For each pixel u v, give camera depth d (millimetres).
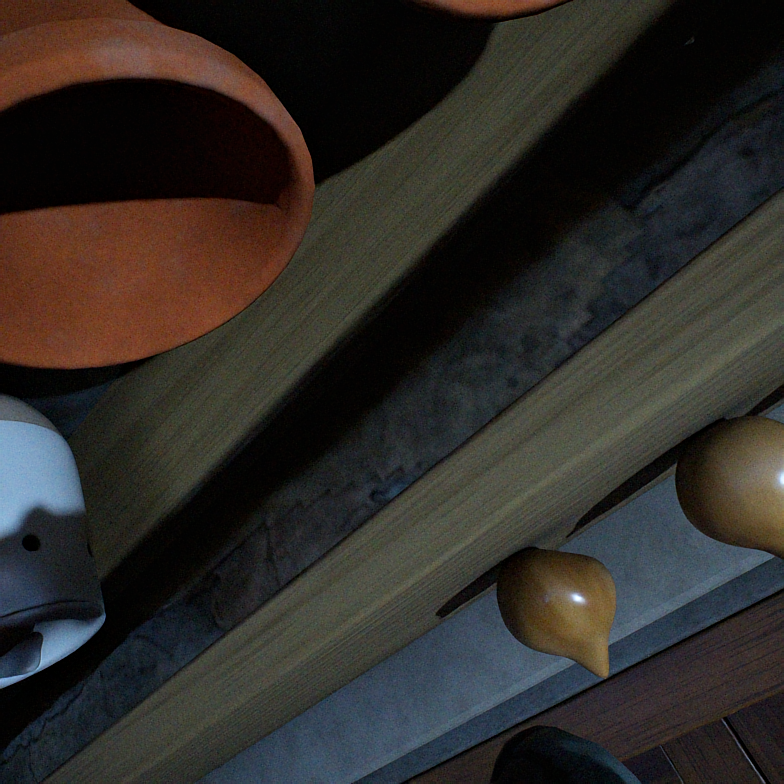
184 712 227
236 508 467
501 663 351
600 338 149
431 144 289
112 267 250
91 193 256
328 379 333
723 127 300
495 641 353
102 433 427
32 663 331
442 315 373
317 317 324
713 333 135
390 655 362
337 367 328
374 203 306
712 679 436
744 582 427
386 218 302
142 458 402
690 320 138
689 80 312
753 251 131
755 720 445
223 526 475
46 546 318
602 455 154
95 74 151
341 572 189
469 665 362
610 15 246
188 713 225
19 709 639
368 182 308
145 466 401
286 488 441
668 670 452
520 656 345
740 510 187
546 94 259
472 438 166
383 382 398
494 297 353
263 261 241
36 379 383
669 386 140
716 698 435
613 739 472
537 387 157
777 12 292
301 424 438
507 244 351
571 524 251
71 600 317
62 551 324
